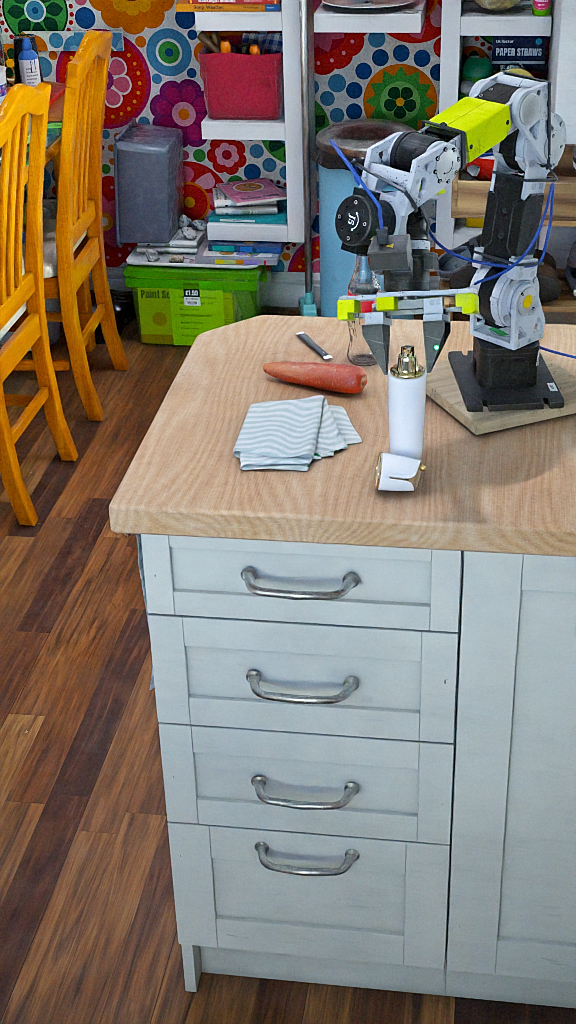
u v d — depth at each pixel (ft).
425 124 5.514
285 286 15.153
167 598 5.884
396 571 5.686
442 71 12.960
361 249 5.313
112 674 9.540
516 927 6.568
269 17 12.943
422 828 6.313
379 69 13.925
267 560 5.749
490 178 10.487
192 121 14.455
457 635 5.768
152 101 14.412
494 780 6.117
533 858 6.342
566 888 6.403
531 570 5.563
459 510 5.442
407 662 5.903
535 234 5.802
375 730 6.075
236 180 14.700
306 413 6.047
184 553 5.791
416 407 5.498
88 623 10.079
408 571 5.678
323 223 13.531
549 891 6.427
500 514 5.407
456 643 5.787
